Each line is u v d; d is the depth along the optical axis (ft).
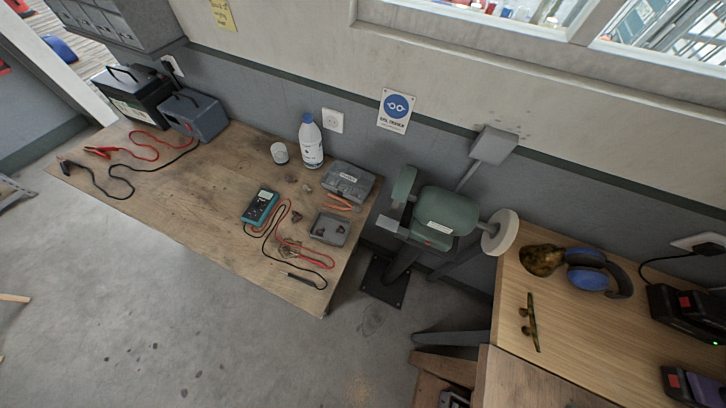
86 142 3.257
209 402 3.946
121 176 2.978
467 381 2.350
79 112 6.963
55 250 5.188
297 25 2.041
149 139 3.336
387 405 4.022
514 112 1.843
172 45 2.578
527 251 2.393
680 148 1.577
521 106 1.789
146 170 3.018
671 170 1.698
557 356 1.989
